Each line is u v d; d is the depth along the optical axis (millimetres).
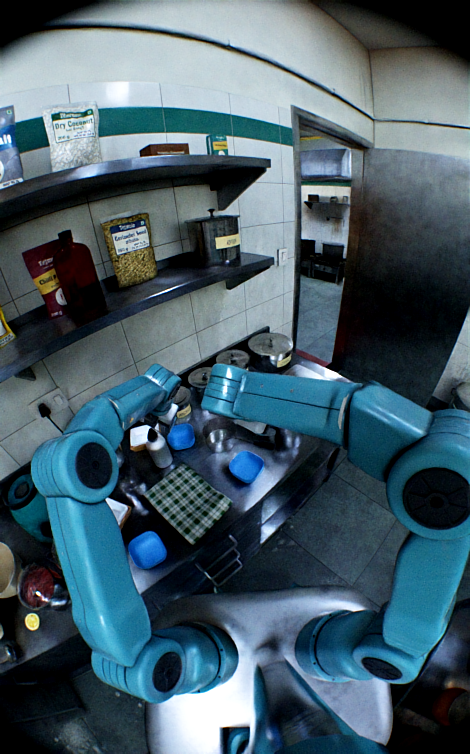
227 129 700
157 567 621
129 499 794
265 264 827
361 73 830
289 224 1163
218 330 1195
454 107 678
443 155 923
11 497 585
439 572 156
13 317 597
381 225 1552
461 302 1401
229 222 710
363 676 227
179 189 742
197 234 728
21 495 594
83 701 637
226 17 352
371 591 1075
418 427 173
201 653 291
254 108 696
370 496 1533
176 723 233
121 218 597
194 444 958
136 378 464
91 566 237
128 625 232
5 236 478
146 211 635
